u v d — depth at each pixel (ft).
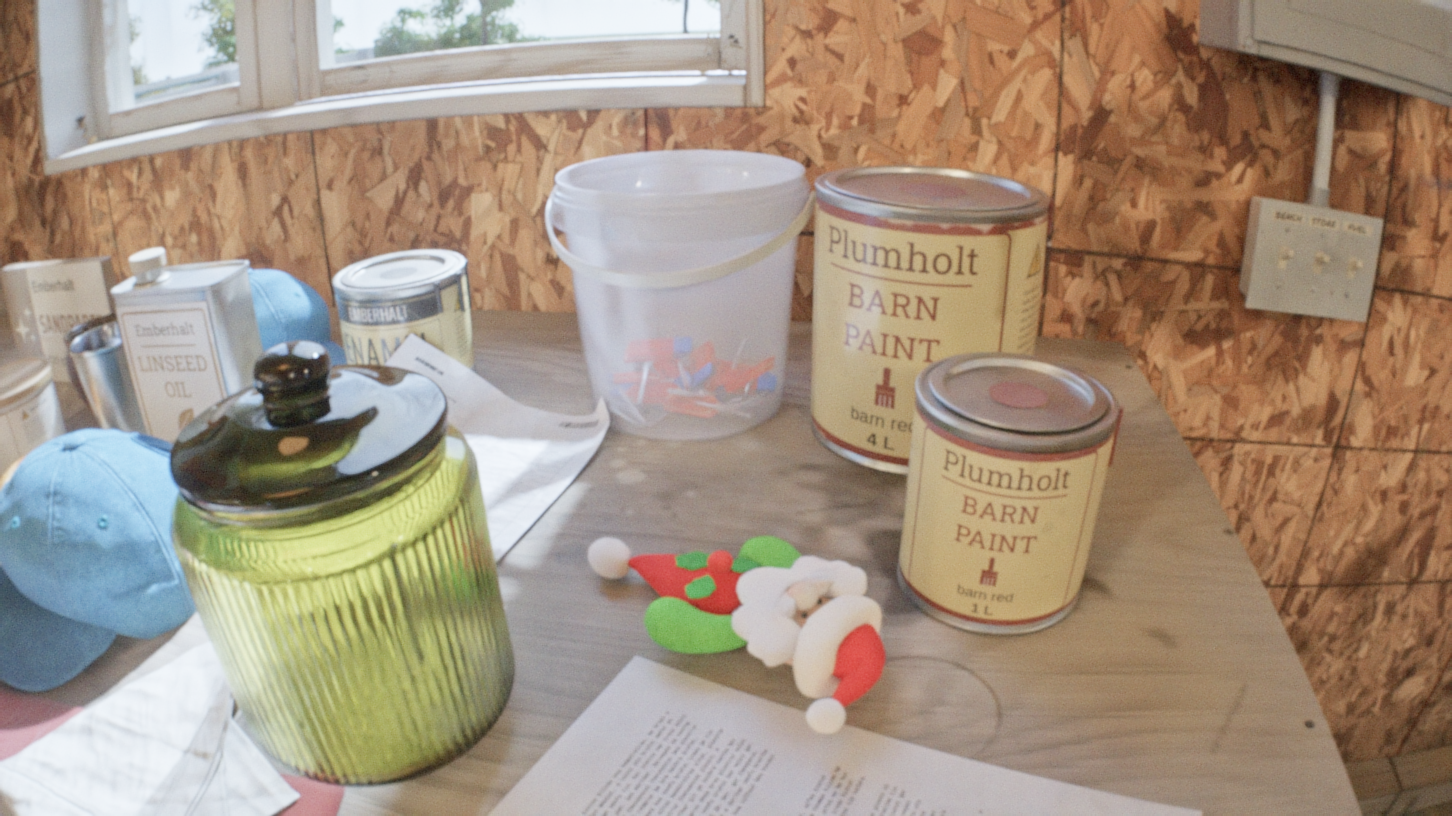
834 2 2.510
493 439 2.207
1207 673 1.341
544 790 1.190
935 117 2.614
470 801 1.165
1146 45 2.370
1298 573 3.054
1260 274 2.468
